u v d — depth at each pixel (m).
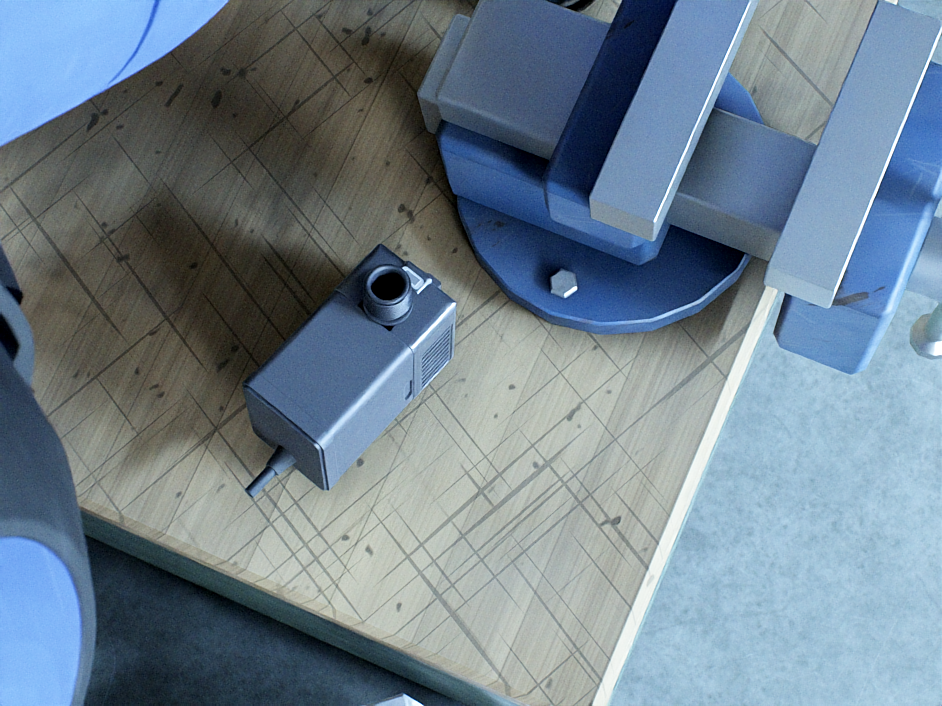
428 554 0.799
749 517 1.670
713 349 0.813
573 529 0.796
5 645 0.259
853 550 1.652
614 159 0.683
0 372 0.278
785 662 1.630
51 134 0.873
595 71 0.720
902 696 1.613
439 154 0.852
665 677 1.636
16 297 0.310
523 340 0.823
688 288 0.803
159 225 0.855
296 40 0.875
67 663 0.281
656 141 0.684
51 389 0.837
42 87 0.323
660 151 0.682
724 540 1.666
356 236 0.844
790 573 1.652
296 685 1.665
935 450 1.671
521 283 0.811
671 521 0.795
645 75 0.691
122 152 0.867
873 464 1.673
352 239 0.844
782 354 1.709
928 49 0.684
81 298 0.848
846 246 0.665
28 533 0.267
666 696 1.632
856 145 0.676
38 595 0.269
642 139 0.684
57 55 0.319
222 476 0.818
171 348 0.837
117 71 0.349
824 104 0.841
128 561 1.713
